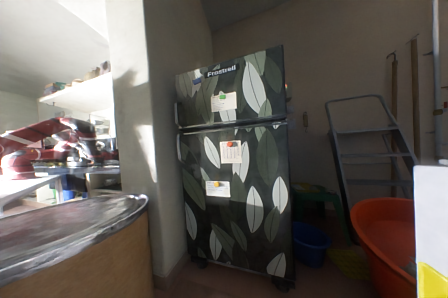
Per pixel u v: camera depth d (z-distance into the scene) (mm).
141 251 356
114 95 576
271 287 524
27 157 991
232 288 526
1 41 1377
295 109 1133
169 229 565
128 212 341
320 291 502
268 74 450
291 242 451
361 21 966
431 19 853
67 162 1604
